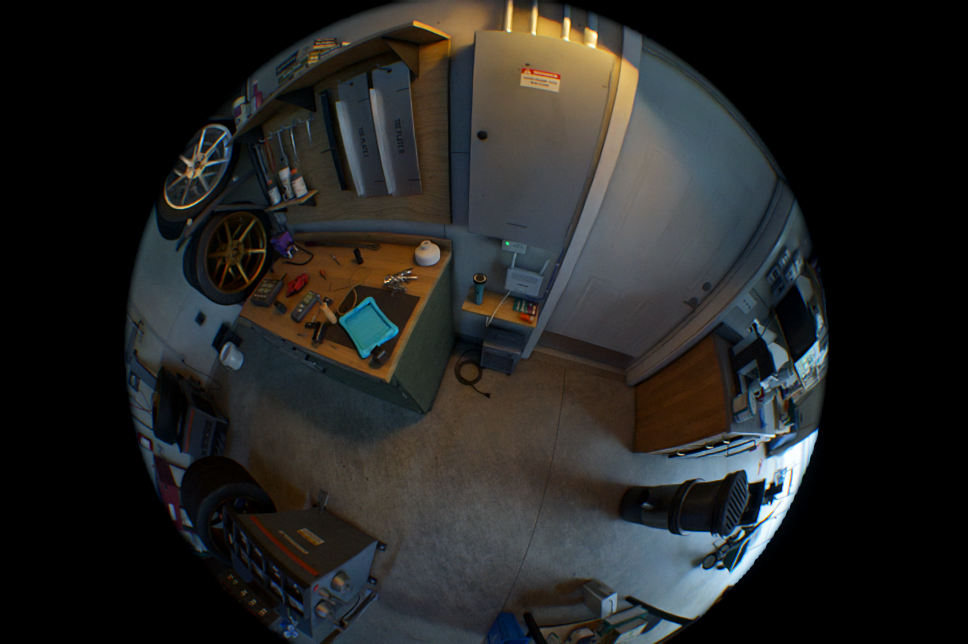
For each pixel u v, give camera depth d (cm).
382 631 45.9
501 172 53.8
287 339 72.1
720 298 65.5
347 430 134.0
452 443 135.6
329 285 85.7
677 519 53.7
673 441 92.2
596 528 103.6
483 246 93.4
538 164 48.3
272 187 62.4
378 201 79.3
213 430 89.9
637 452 126.9
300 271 91.6
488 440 137.5
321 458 121.2
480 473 126.6
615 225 74.8
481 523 109.8
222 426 103.6
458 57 23.1
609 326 130.1
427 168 63.3
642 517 82.5
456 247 97.6
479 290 102.1
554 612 65.5
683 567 55.9
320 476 114.3
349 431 133.8
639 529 96.9
